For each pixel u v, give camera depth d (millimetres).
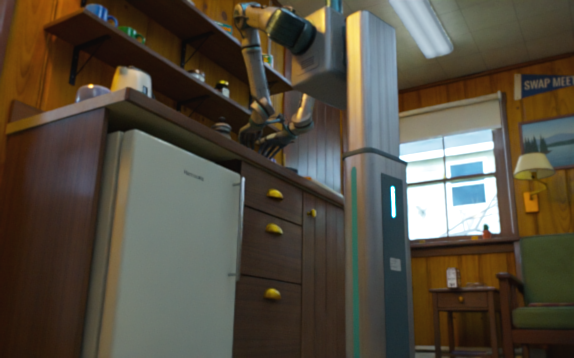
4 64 1680
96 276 1328
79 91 1547
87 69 1963
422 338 3879
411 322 1420
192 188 1559
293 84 1686
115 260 1307
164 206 1448
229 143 1743
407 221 1498
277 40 1617
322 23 1639
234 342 1670
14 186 1557
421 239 4116
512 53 3853
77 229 1359
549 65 3892
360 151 1451
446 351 3767
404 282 1428
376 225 1393
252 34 1868
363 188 1420
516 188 3799
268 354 1825
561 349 3412
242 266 1757
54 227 1410
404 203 1504
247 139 2108
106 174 1407
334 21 1649
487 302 3208
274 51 3216
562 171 3670
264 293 1848
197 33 2399
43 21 1824
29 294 1395
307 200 2216
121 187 1363
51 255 1388
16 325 1391
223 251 1650
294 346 1980
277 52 3249
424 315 3912
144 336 1328
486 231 3773
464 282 3824
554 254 3288
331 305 2287
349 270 1396
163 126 1562
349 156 1480
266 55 2813
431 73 4168
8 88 1681
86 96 1531
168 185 1472
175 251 1463
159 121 1525
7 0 1701
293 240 2072
